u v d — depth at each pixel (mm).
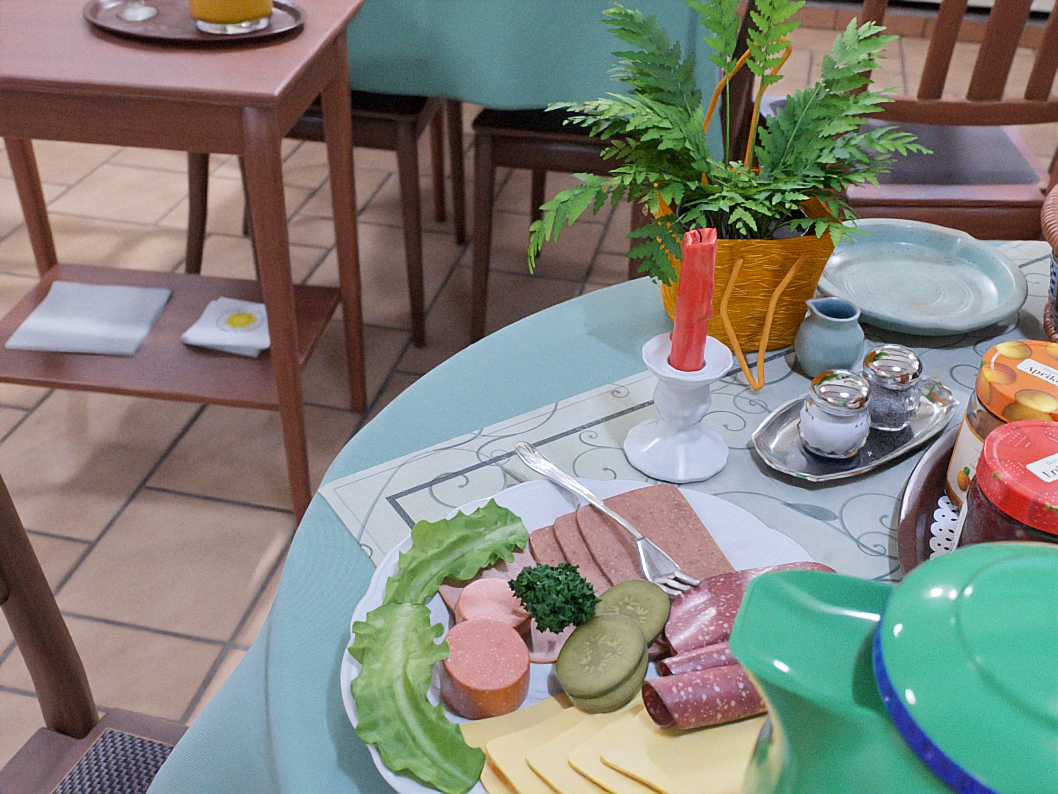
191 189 2118
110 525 1769
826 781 338
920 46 3758
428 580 581
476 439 715
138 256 2470
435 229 2606
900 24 3813
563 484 636
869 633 372
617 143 786
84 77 1360
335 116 1702
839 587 378
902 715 324
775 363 793
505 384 767
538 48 1684
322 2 1625
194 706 1488
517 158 1932
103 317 1794
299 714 539
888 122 1911
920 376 709
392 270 2446
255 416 2006
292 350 1565
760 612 368
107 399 2038
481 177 1953
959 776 305
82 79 1356
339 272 1858
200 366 1696
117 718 900
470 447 708
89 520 1775
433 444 712
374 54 1741
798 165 768
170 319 1802
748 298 765
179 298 1855
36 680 870
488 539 609
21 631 842
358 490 672
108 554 1714
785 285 744
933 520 655
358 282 1875
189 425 1984
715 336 784
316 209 2675
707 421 736
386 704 509
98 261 2448
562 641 567
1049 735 301
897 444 717
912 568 608
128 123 1410
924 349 813
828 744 338
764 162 782
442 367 782
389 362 2155
